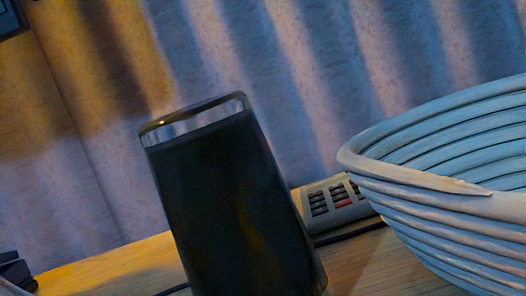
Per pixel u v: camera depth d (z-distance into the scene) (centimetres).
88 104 69.4
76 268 65.5
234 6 64.5
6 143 70.6
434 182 23.5
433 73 64.3
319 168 67.8
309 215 48.3
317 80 64.4
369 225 43.4
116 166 70.3
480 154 36.9
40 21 68.4
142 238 71.9
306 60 64.3
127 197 71.0
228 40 64.7
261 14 65.4
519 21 61.9
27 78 68.1
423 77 64.0
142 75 68.2
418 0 63.1
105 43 67.2
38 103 68.5
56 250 72.6
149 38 65.7
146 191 69.0
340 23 64.6
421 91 63.9
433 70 64.3
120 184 70.9
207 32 65.9
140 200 69.6
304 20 63.4
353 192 50.0
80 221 71.1
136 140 68.4
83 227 71.1
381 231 42.5
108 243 71.0
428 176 24.3
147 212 69.7
